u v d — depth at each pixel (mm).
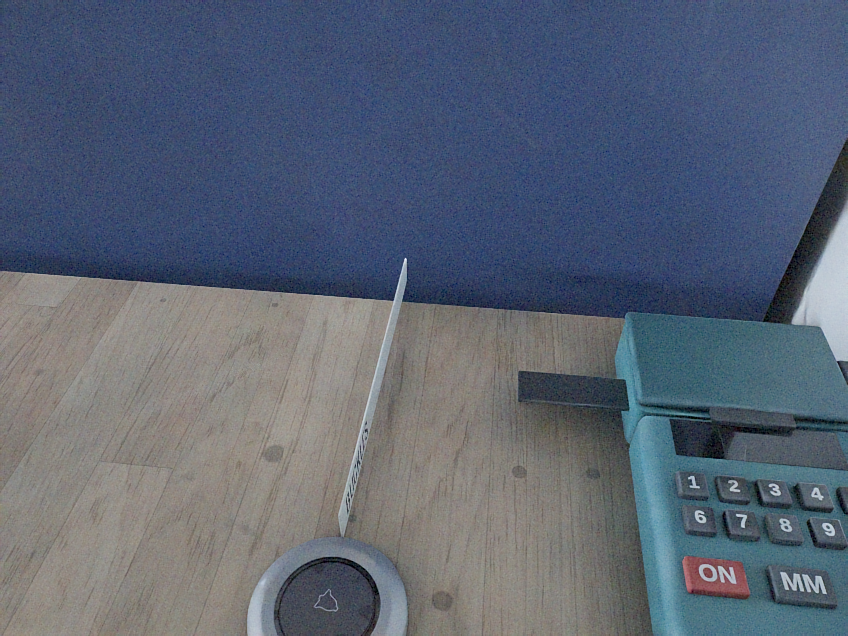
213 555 330
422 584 319
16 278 484
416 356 428
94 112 442
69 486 358
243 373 417
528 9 369
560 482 360
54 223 509
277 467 367
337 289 521
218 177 465
